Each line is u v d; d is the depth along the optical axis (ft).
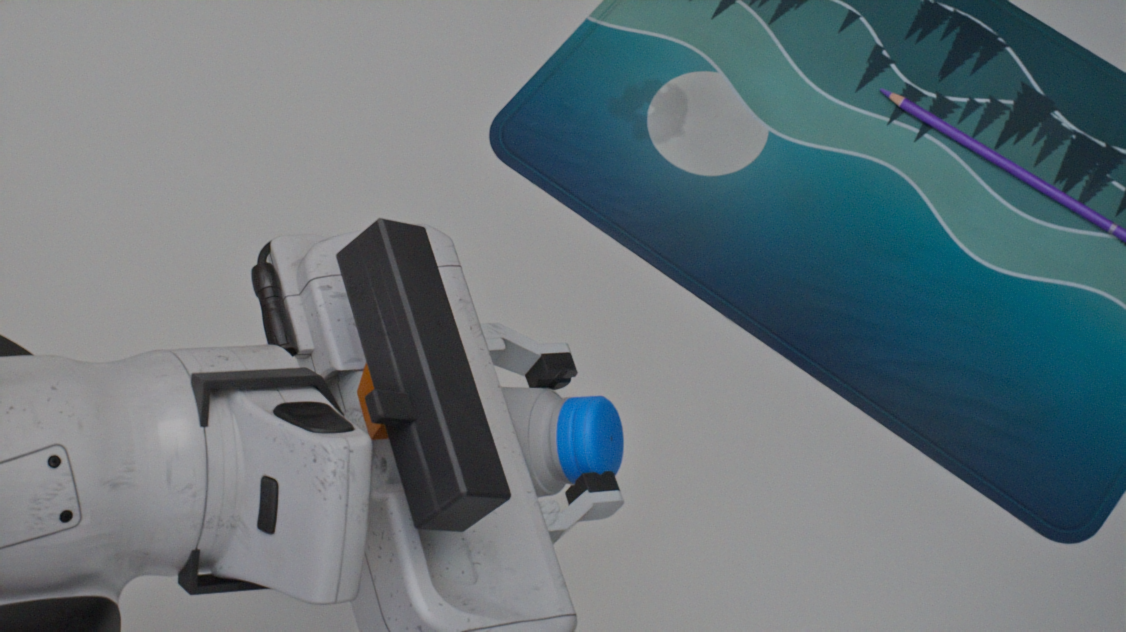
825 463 3.718
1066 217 3.990
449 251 2.933
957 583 3.614
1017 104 4.116
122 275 3.849
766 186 3.997
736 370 3.803
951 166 4.037
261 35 4.132
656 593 3.582
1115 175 4.042
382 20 4.162
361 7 4.176
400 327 2.570
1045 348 3.846
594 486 2.818
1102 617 3.594
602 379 3.783
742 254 3.919
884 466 3.720
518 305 3.852
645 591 3.583
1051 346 3.848
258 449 2.467
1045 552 3.650
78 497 2.379
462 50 4.134
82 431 2.400
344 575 2.413
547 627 2.599
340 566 2.408
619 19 4.180
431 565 2.578
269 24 4.146
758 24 4.188
